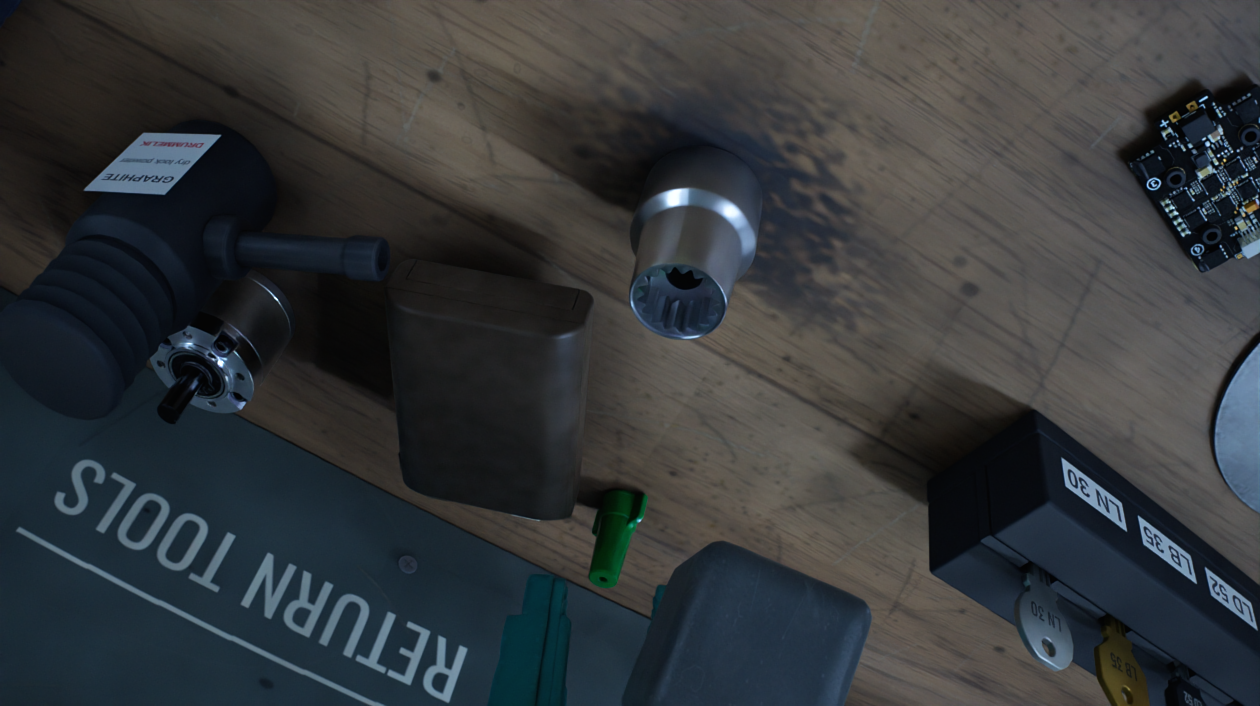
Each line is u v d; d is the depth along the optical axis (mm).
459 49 247
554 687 234
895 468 308
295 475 354
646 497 337
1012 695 375
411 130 265
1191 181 223
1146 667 292
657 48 236
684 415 312
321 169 280
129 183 248
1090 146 227
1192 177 222
